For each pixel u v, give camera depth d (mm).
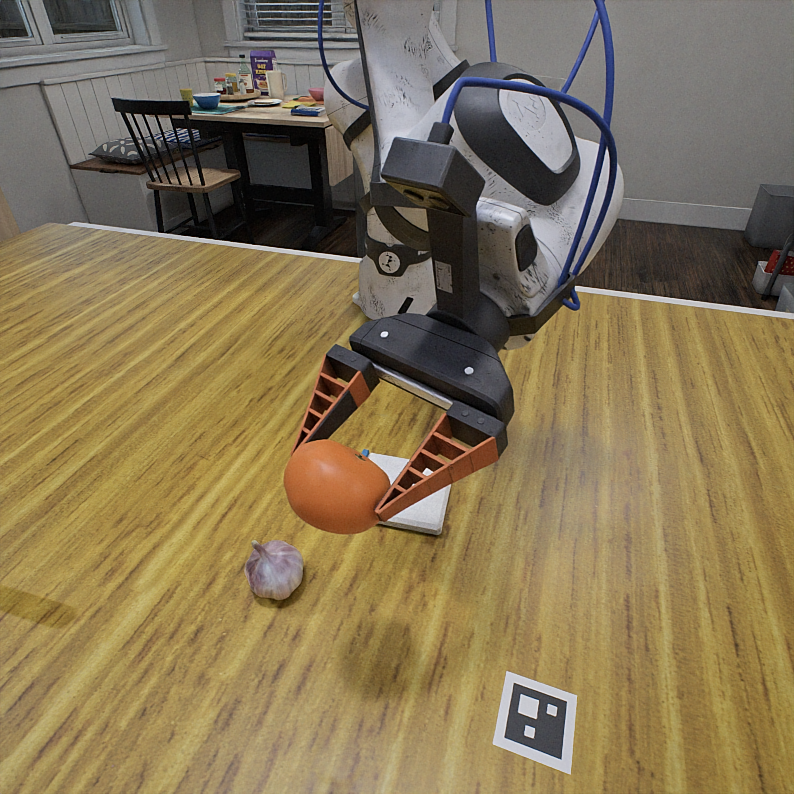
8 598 497
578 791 374
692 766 386
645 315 939
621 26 3078
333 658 451
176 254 1171
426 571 519
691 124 3247
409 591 501
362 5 445
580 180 402
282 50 3715
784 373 792
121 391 760
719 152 3286
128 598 496
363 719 412
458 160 269
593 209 402
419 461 329
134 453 656
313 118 2683
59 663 448
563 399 742
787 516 573
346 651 455
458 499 594
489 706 420
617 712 416
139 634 468
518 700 423
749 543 545
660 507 584
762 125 3142
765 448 660
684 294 2729
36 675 440
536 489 606
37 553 537
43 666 446
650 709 417
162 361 823
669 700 423
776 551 537
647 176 3484
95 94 3107
